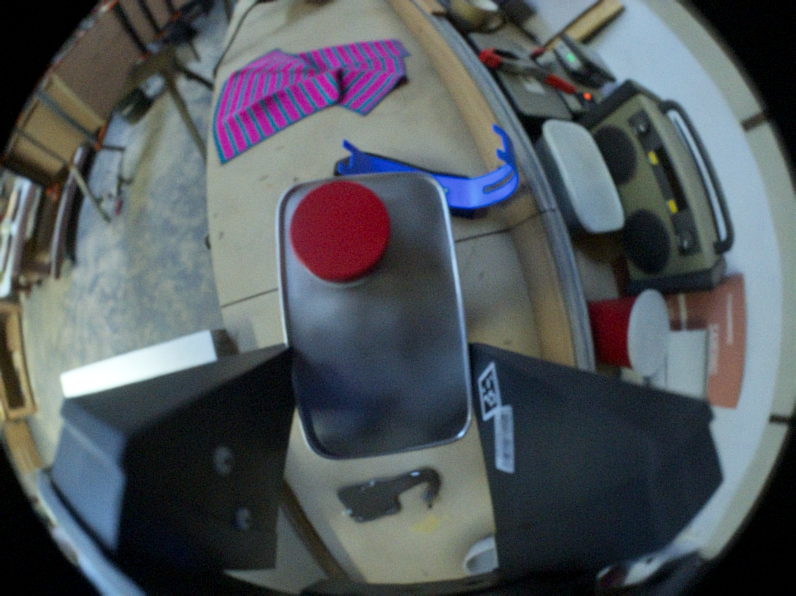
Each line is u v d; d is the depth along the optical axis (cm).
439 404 9.9
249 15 29.1
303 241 7.8
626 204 28.5
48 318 81.7
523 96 26.9
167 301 104.9
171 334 104.3
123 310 99.9
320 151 29.1
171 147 107.7
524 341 30.6
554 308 26.3
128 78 39.9
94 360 93.1
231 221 27.5
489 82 25.5
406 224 10.2
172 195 107.3
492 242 30.8
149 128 105.1
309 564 23.3
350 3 31.6
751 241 11.9
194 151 109.8
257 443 5.9
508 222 30.7
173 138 108.0
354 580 25.9
